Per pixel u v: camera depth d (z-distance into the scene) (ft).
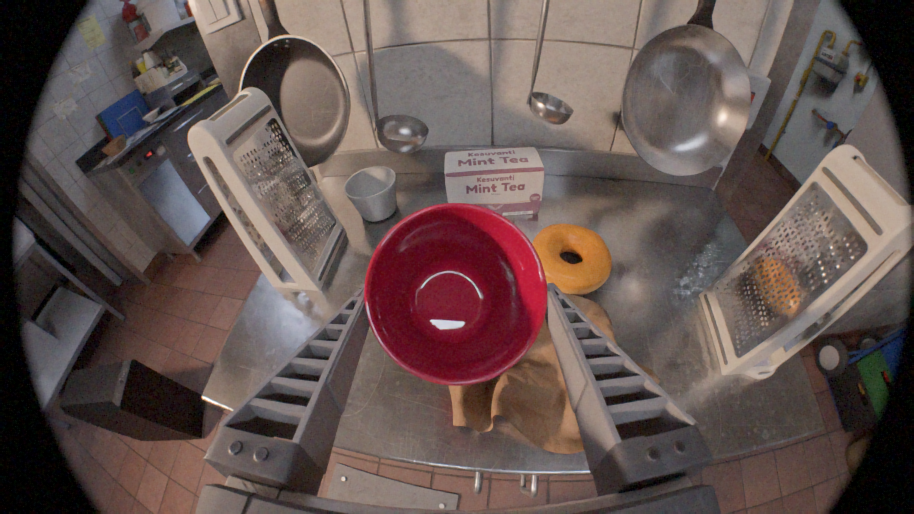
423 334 0.673
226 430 0.217
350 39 1.198
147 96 4.221
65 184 2.991
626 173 1.546
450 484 2.891
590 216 1.397
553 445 0.755
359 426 0.845
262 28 1.120
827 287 0.464
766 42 0.848
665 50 0.877
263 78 1.083
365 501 2.728
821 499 1.726
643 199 1.461
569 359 0.349
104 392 1.963
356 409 0.883
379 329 0.429
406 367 0.415
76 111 2.936
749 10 0.777
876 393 1.790
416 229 0.496
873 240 0.337
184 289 5.048
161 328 4.394
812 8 0.633
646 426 0.275
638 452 0.209
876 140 1.745
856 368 2.214
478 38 1.164
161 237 4.704
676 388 0.828
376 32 1.165
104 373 2.120
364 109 1.483
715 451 0.663
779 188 5.969
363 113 1.502
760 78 0.899
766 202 5.603
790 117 5.621
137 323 4.466
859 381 2.114
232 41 1.150
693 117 1.000
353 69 1.310
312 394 0.290
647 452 0.205
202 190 5.279
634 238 1.284
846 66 3.301
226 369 0.971
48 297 5.124
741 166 1.379
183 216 4.841
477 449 0.788
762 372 0.788
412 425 0.846
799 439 2.362
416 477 2.957
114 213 4.204
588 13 1.005
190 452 2.934
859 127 1.969
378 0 1.049
